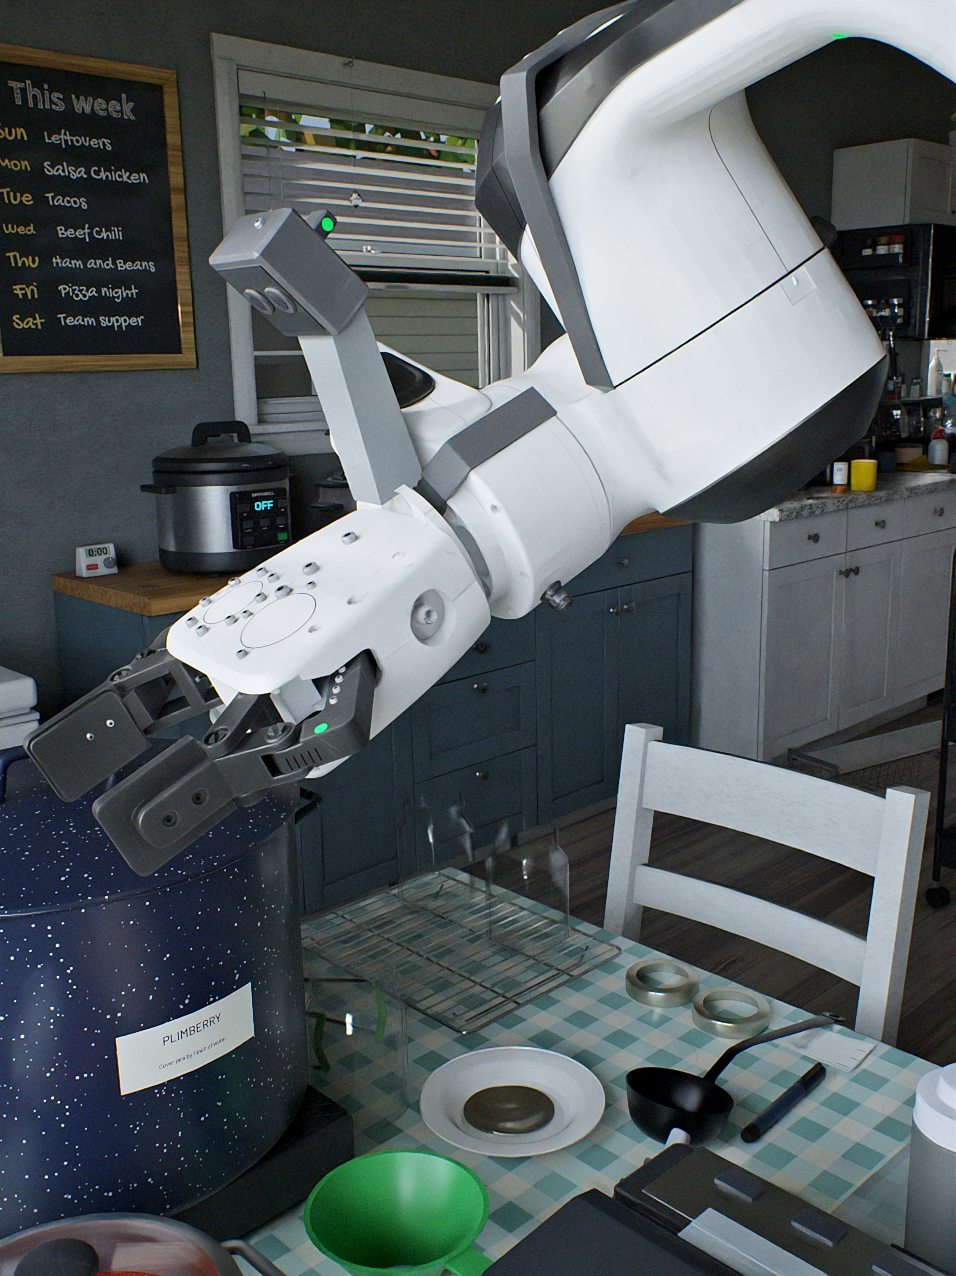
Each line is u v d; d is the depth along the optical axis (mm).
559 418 494
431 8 3349
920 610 4536
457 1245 830
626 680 3656
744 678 3914
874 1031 1284
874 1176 956
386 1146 1005
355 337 456
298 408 3336
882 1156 979
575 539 498
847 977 1325
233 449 2718
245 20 2971
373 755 3020
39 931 747
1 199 2624
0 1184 780
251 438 3134
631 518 525
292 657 430
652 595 3683
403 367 508
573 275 438
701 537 3942
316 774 444
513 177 428
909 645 4516
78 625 2762
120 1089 785
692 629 4030
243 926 832
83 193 2745
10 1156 776
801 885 3264
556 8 3667
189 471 2675
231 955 825
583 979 1268
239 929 829
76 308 2772
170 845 411
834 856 1337
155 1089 797
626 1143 1002
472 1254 789
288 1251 889
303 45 3092
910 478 4528
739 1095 1064
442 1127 997
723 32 352
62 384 2789
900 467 4934
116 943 765
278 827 857
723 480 450
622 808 1518
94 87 2727
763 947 2928
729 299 424
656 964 1278
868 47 4845
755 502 464
